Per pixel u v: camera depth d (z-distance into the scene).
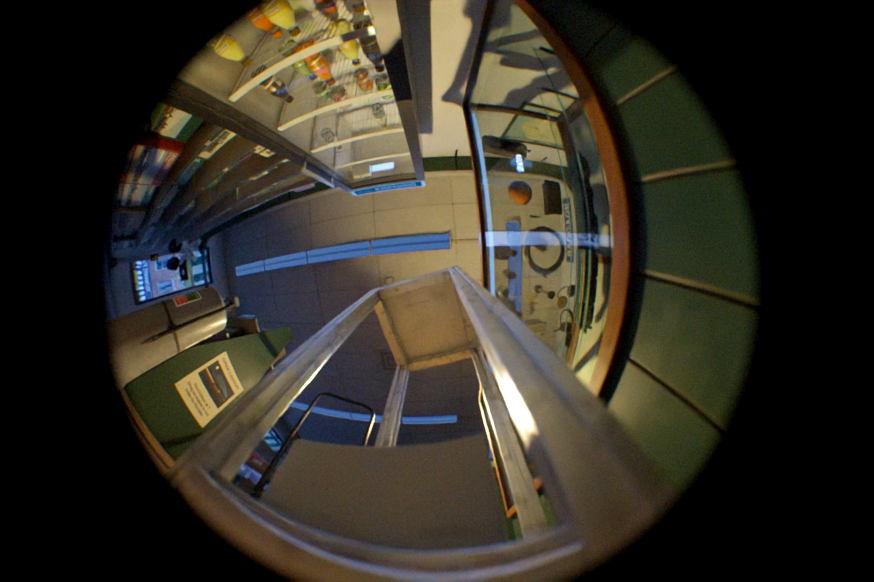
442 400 3.567
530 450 0.077
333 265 3.076
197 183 0.635
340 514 0.060
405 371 0.714
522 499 0.161
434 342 0.775
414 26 0.319
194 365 0.443
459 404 3.593
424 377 3.456
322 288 3.157
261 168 0.905
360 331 3.294
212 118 0.158
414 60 0.567
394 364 3.382
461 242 2.978
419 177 1.244
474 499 0.070
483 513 0.058
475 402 3.582
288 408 3.880
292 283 3.150
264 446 2.910
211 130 0.322
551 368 0.105
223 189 0.916
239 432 0.091
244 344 0.883
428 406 3.612
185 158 0.332
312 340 0.312
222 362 0.657
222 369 0.641
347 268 3.083
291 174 1.179
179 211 0.658
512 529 0.519
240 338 0.857
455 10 0.219
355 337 3.320
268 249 3.026
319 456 0.120
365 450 0.130
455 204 2.866
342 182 1.123
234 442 0.080
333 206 2.884
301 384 0.219
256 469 1.031
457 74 0.696
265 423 0.129
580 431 0.058
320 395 1.257
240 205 1.473
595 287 0.578
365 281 3.120
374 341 3.325
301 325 3.312
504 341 0.158
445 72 0.680
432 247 2.931
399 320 0.759
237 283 3.181
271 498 0.056
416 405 3.612
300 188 1.637
